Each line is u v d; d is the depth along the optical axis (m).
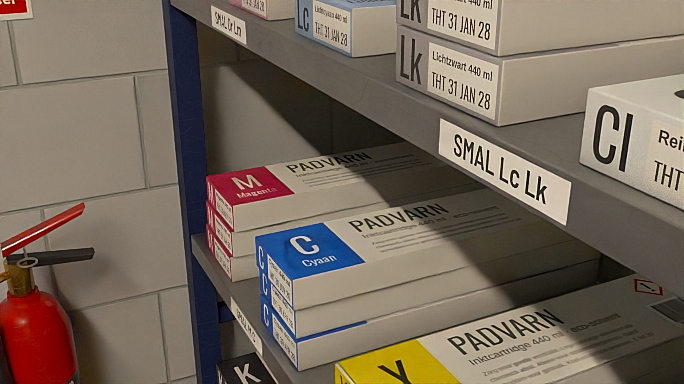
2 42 0.994
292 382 0.784
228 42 1.131
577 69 0.421
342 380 0.680
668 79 0.358
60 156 1.080
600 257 0.986
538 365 0.687
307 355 0.797
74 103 1.063
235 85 1.160
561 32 0.414
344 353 0.819
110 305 1.196
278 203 0.954
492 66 0.404
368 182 1.005
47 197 1.092
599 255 0.954
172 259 1.216
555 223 0.363
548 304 0.783
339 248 0.820
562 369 0.681
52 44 1.023
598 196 0.334
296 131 1.234
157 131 1.130
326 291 0.781
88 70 1.055
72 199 1.109
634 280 0.829
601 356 0.699
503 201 0.936
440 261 0.837
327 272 0.773
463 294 0.874
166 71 1.105
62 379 1.051
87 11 1.028
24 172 1.065
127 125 1.107
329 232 0.857
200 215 1.099
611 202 0.327
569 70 0.418
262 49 0.691
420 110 0.458
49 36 1.017
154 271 1.209
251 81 1.169
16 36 0.999
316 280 0.771
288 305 0.794
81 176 1.103
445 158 0.442
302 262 0.791
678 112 0.309
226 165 1.200
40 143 1.061
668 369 0.745
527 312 0.769
